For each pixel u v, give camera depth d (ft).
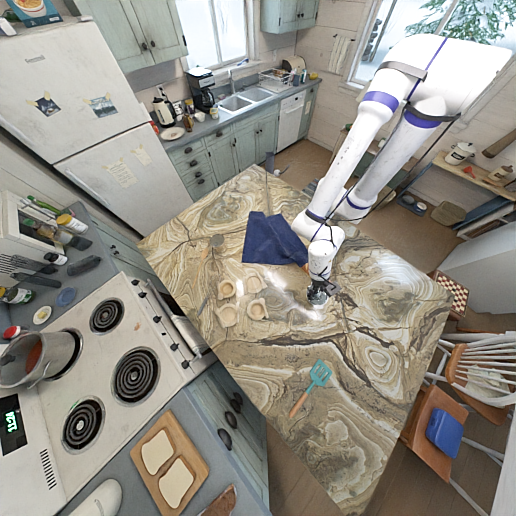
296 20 5.577
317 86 7.564
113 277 2.823
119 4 2.975
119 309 2.665
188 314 2.887
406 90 1.304
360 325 2.763
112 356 2.265
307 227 2.250
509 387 3.120
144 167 4.258
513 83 4.102
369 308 2.891
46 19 2.297
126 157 3.814
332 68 6.648
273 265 3.308
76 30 2.241
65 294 2.666
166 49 3.877
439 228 6.812
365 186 2.348
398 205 7.437
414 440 2.817
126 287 2.750
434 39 1.086
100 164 3.532
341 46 5.987
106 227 4.435
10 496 1.341
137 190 4.510
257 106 5.909
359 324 2.771
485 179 5.127
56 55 2.260
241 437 2.502
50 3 2.225
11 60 2.024
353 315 2.842
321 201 2.026
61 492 1.600
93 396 2.034
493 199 5.716
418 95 1.287
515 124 4.492
